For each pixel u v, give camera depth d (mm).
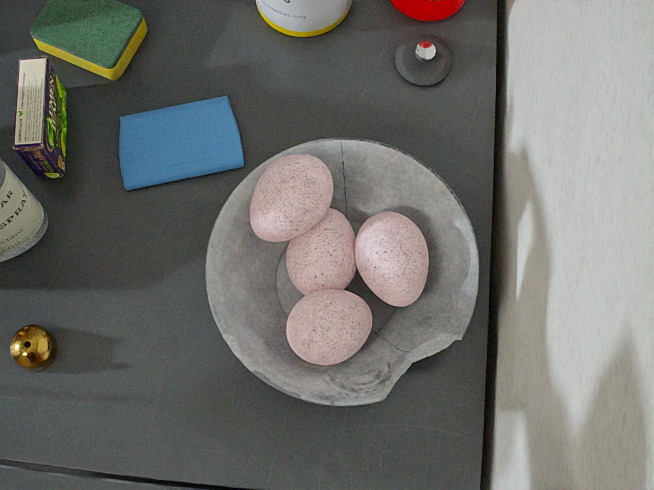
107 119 838
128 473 751
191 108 832
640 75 445
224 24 865
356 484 749
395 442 759
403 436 760
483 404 768
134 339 782
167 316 788
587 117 548
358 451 757
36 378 772
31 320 786
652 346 399
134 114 836
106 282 795
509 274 773
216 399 768
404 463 754
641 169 436
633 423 414
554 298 600
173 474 751
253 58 855
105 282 795
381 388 708
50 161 784
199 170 815
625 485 415
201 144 822
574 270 553
